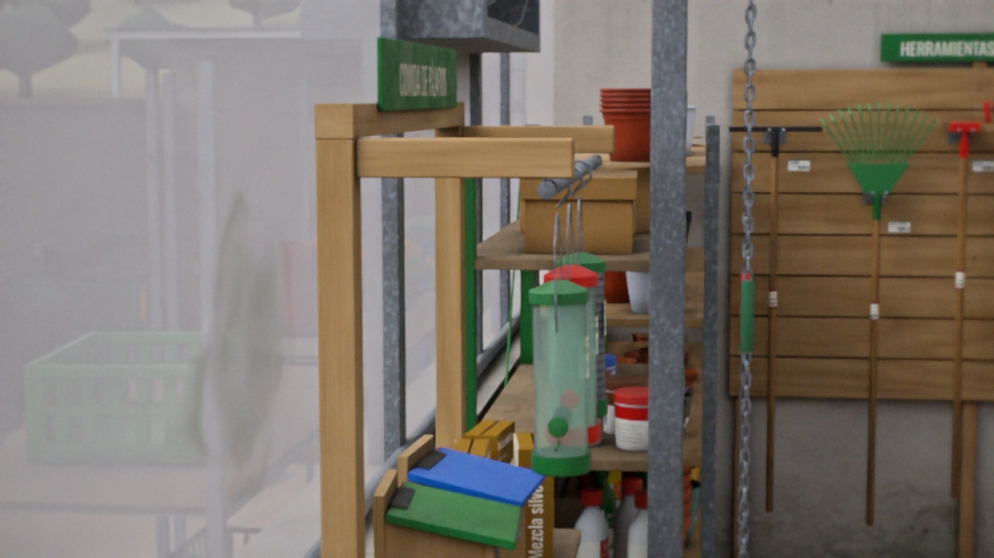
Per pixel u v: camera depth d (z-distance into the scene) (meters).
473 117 3.900
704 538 4.099
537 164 1.849
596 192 2.992
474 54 3.883
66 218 1.440
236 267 1.961
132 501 1.614
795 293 5.983
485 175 1.858
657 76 2.758
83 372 1.482
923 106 5.853
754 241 5.981
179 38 1.745
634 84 6.017
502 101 4.458
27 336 1.357
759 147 5.941
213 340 1.872
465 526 1.997
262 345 2.079
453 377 2.736
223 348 1.911
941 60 5.839
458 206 2.703
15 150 1.331
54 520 1.419
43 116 1.387
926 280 5.919
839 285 5.960
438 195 2.705
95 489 1.515
